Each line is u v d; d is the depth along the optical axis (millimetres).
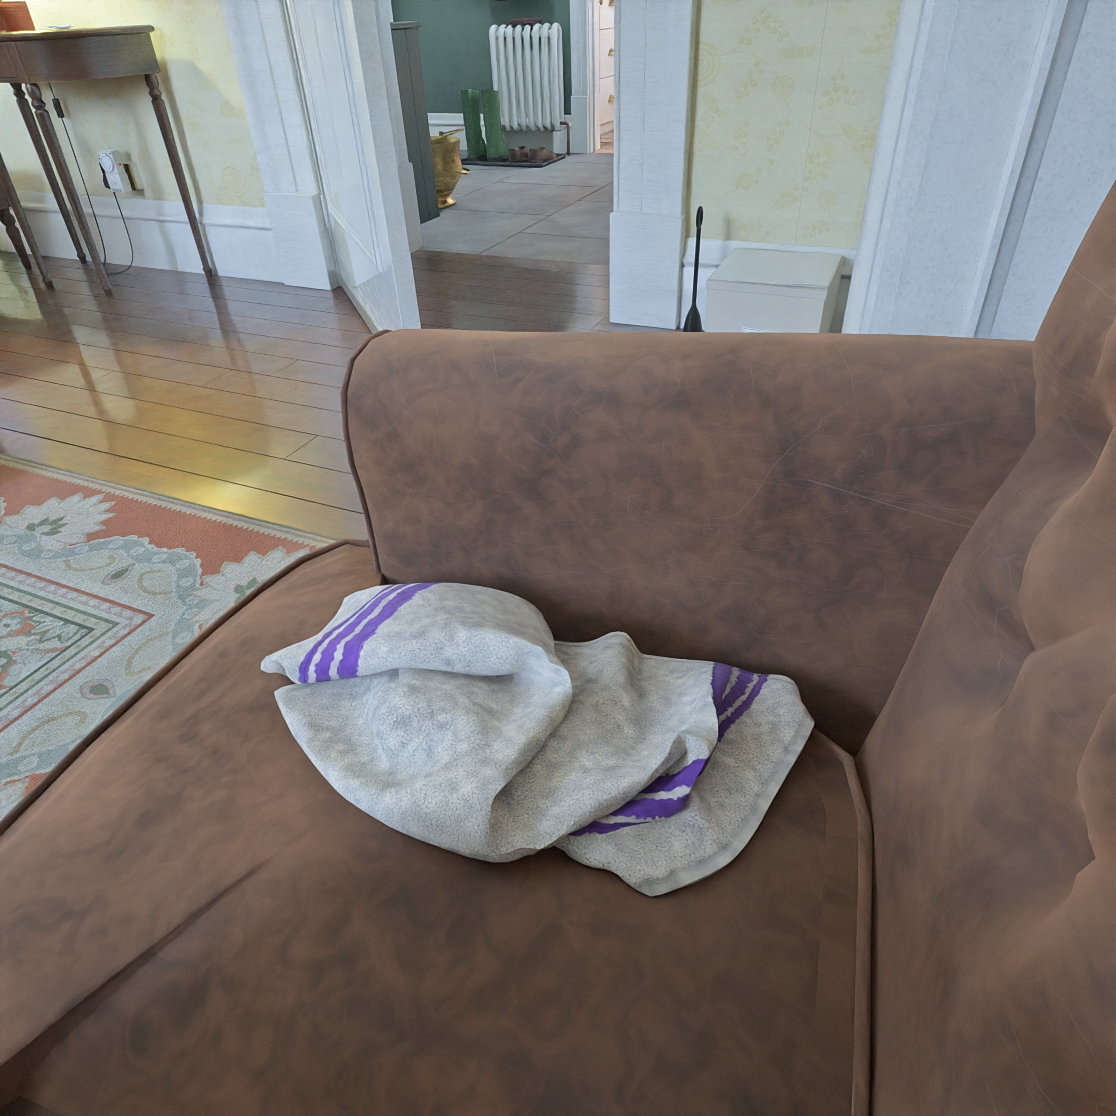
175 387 2017
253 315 2466
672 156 1970
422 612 526
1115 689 301
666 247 2095
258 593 671
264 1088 346
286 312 2478
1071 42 468
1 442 1794
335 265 2641
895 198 558
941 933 346
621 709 496
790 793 470
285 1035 359
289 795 459
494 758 422
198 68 2445
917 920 371
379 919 396
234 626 621
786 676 575
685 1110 334
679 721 491
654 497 512
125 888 417
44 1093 358
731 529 509
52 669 1154
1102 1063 234
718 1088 342
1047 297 547
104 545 1418
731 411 467
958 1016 305
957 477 435
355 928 393
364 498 616
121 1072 357
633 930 392
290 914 400
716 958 385
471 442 542
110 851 438
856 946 407
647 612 583
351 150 1846
